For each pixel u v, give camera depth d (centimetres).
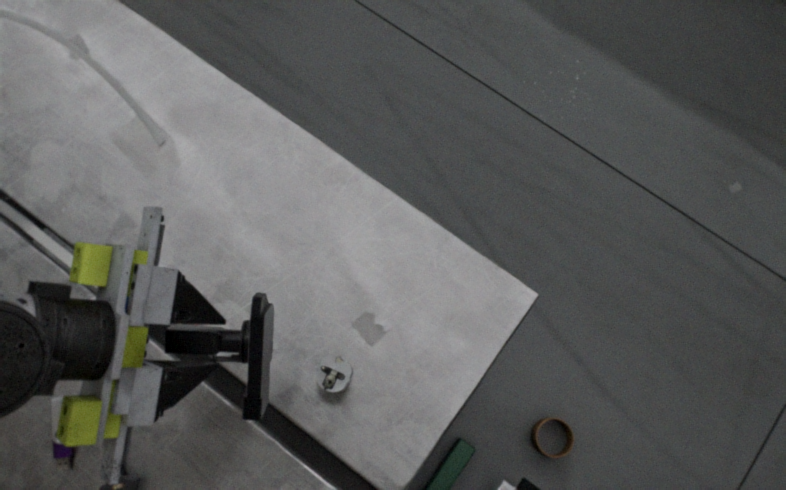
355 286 72.5
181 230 74.2
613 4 170.0
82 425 43.1
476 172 157.4
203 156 76.6
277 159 76.5
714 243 152.8
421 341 70.9
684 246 152.6
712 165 158.1
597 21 168.6
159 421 68.6
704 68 165.1
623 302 149.0
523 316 71.8
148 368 46.5
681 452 140.4
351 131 160.1
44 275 72.7
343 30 167.6
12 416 68.7
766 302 149.1
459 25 168.1
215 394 69.4
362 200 75.2
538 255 151.9
